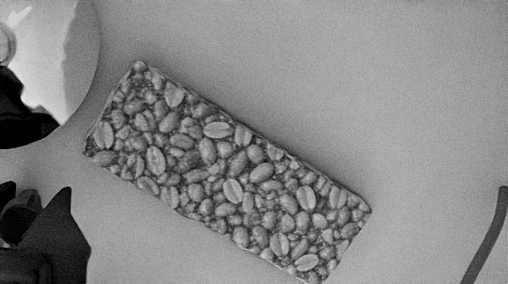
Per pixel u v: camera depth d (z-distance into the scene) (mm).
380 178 315
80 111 282
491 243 298
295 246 297
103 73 281
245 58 292
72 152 285
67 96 275
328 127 305
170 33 283
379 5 299
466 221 328
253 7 288
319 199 295
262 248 295
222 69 291
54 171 285
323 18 295
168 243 301
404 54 305
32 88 271
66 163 285
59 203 253
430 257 328
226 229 290
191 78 289
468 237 330
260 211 291
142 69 270
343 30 298
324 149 307
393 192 318
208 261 306
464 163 322
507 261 338
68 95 275
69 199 266
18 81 269
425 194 321
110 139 273
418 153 316
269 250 296
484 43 312
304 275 301
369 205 316
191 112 277
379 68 304
